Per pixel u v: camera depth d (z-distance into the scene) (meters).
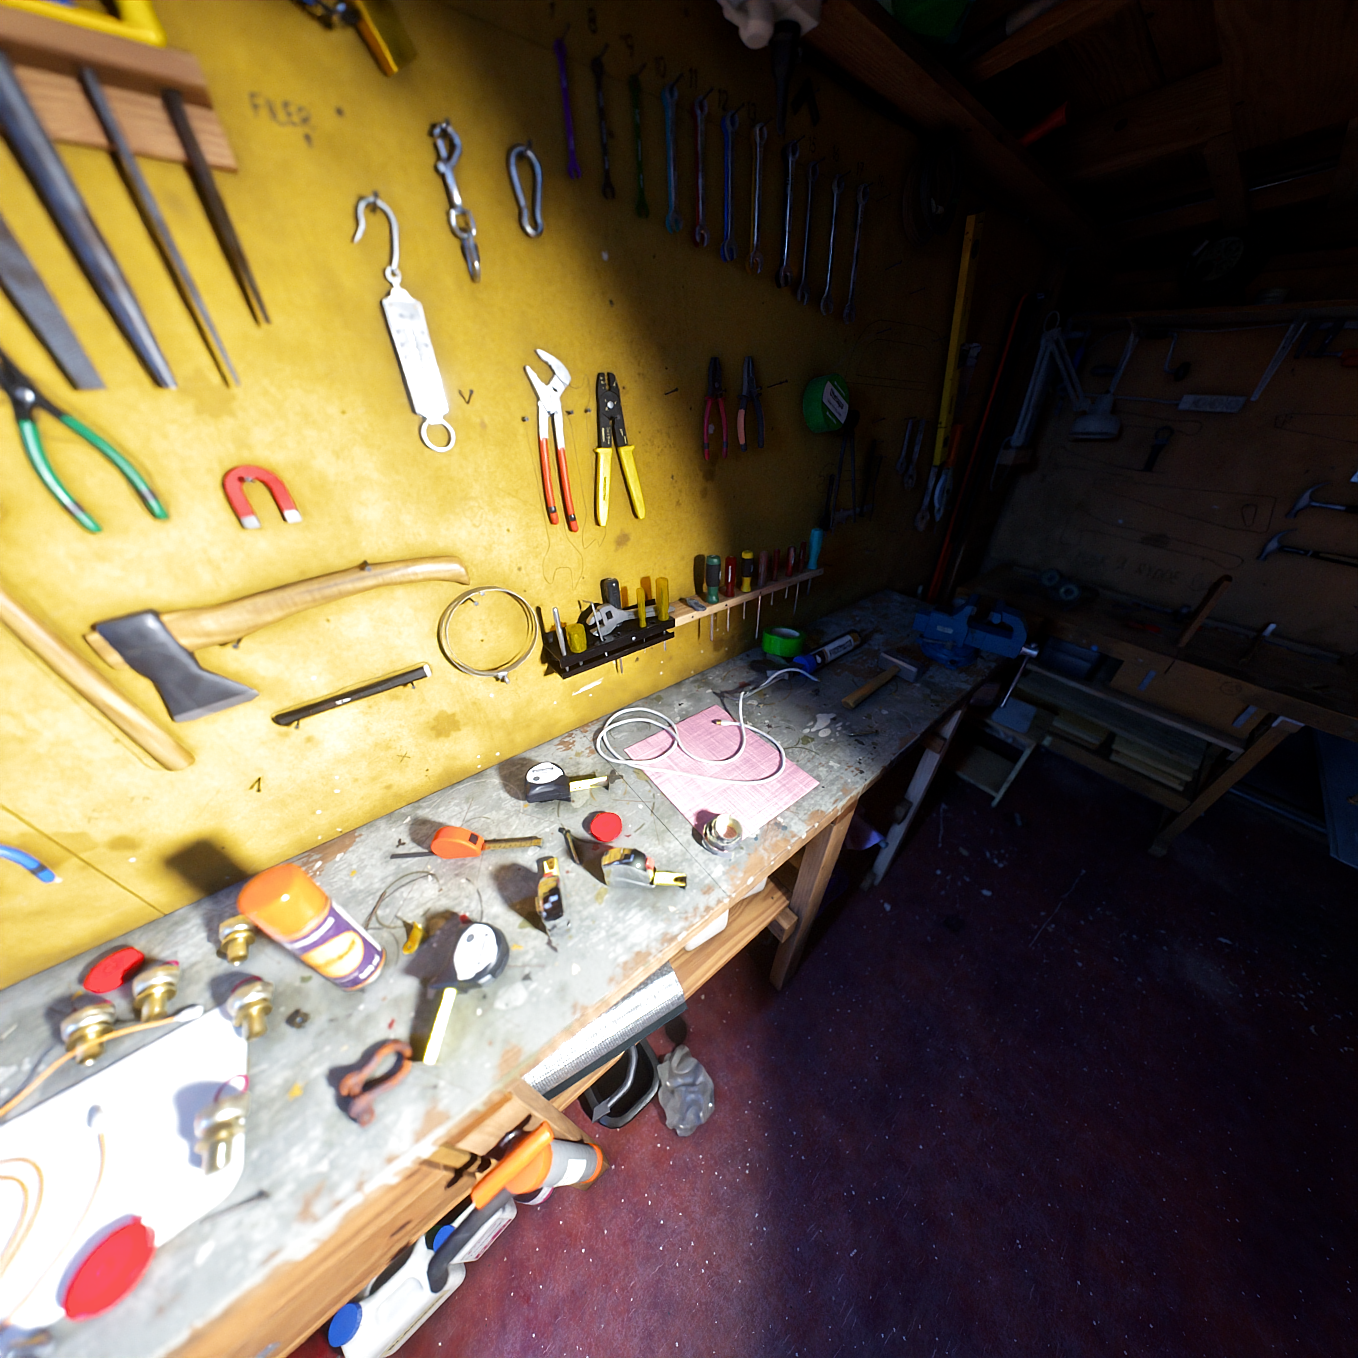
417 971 0.520
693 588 0.945
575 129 0.471
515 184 0.456
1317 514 1.471
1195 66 0.815
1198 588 1.789
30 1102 0.402
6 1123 0.388
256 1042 0.453
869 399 1.024
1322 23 0.545
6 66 0.254
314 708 0.567
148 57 0.273
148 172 0.319
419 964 0.527
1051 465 2.033
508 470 0.603
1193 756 1.707
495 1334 0.800
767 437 0.878
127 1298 0.311
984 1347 0.788
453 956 0.495
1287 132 0.768
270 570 0.484
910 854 1.736
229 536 0.449
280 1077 0.429
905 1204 0.951
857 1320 0.818
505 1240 0.903
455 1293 0.840
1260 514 1.577
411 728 0.683
